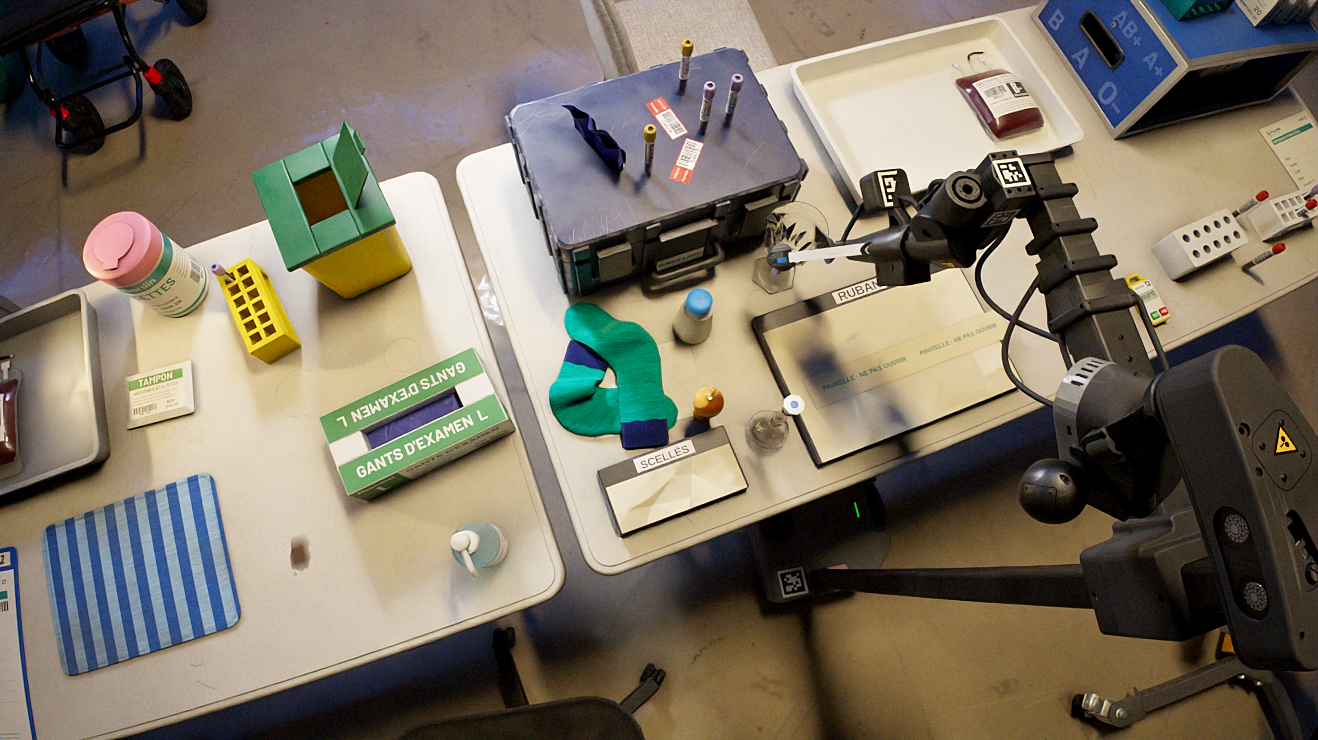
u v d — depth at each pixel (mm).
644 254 994
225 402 1005
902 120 1179
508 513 959
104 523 938
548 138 960
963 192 620
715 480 955
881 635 1596
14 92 2080
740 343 1045
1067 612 1611
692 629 1598
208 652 889
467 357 954
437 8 2197
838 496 1544
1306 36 1033
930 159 1154
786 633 1597
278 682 880
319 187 1010
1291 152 1193
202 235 1918
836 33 2181
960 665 1573
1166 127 1199
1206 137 1196
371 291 1066
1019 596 686
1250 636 320
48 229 1926
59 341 1029
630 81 994
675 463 962
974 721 1531
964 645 1588
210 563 925
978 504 1698
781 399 1018
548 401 1012
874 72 1213
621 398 996
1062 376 1035
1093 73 1177
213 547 932
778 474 982
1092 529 1678
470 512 959
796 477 980
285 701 1527
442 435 918
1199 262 1038
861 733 1525
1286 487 315
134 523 939
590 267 968
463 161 1146
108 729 848
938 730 1525
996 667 1571
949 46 1235
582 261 952
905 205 750
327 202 1045
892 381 1005
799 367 1011
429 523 953
